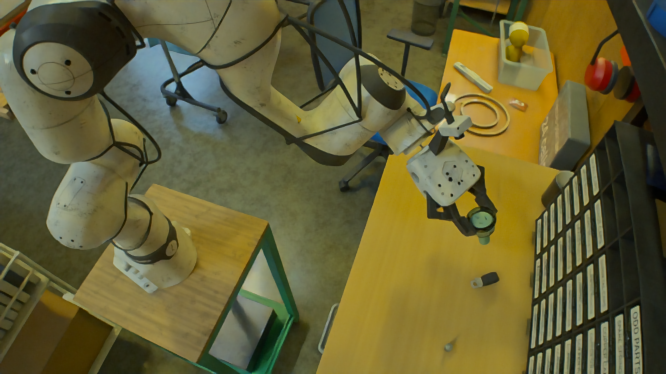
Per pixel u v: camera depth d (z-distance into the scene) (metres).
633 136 0.592
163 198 0.987
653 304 0.422
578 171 0.731
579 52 1.288
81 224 0.519
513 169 1.019
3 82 0.358
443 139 0.564
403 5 3.267
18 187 2.147
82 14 0.291
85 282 0.849
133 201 0.689
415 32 2.979
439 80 2.632
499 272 0.846
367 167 2.179
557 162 1.053
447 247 0.886
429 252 0.879
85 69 0.312
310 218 1.988
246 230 0.928
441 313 0.796
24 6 2.843
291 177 2.144
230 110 2.476
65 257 1.865
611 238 0.560
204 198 2.071
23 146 2.357
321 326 1.667
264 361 1.442
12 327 0.964
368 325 0.785
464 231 0.617
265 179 2.139
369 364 0.739
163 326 0.792
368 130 0.548
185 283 0.849
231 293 0.837
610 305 0.497
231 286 0.845
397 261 0.868
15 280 1.050
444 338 0.765
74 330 1.227
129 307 0.815
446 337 0.766
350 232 1.938
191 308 0.816
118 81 2.716
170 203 0.977
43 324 1.196
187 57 2.852
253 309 1.461
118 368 1.551
